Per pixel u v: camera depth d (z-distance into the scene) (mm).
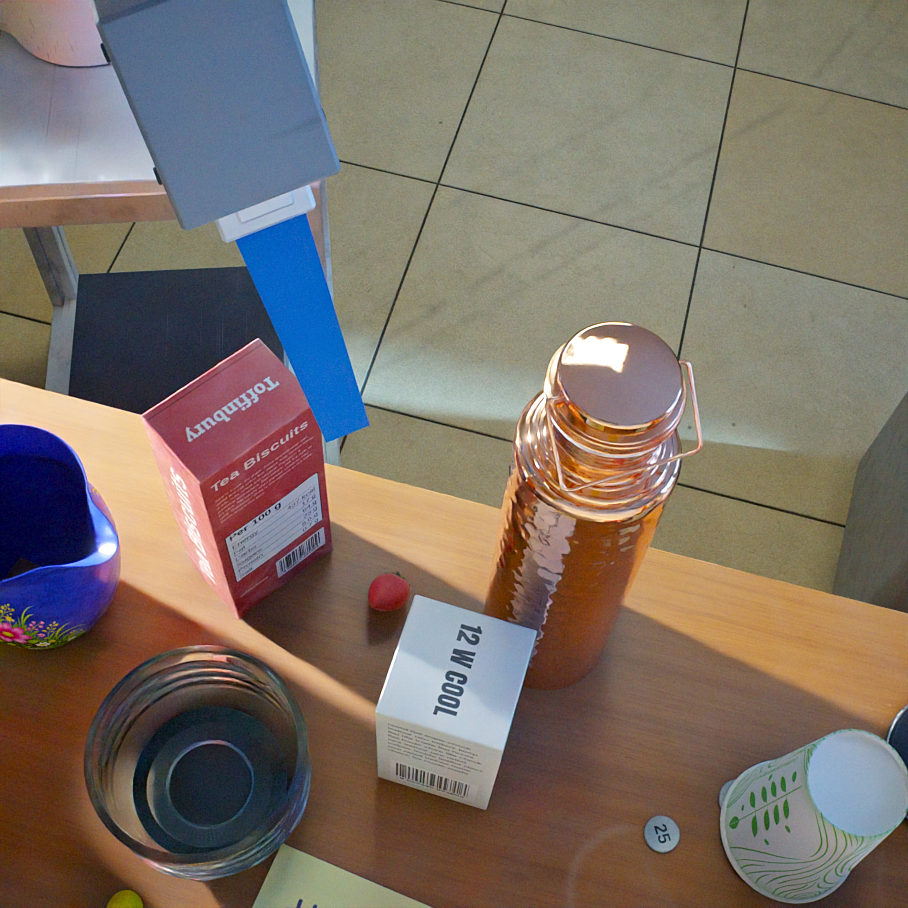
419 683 570
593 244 1972
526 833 653
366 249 1936
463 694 569
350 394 462
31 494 690
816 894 638
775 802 596
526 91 2143
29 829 637
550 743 680
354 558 730
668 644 715
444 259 1936
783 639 721
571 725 686
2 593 593
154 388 1485
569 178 2043
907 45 2279
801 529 1727
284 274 419
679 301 1923
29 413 767
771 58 2232
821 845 573
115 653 690
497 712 565
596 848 652
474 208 1995
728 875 648
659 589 733
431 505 752
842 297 1950
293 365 444
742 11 2295
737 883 646
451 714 563
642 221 2004
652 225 2001
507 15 2247
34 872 626
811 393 1849
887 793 569
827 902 644
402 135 2069
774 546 1711
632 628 719
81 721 669
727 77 2197
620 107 2138
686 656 712
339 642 703
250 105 357
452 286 1909
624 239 1982
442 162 2043
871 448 1711
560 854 649
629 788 670
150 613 704
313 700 684
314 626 707
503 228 1977
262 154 367
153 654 691
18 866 627
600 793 667
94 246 1907
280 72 354
